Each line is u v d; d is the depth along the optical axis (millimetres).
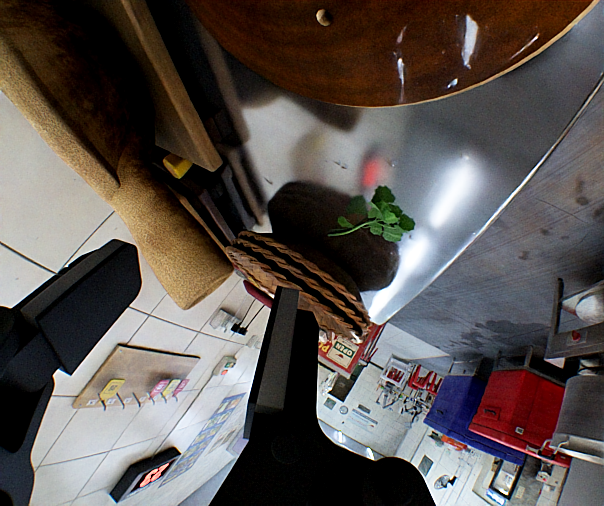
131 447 657
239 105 153
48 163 259
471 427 1827
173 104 146
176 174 275
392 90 81
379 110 102
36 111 69
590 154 651
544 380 1607
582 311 928
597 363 680
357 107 107
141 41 110
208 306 819
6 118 185
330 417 8779
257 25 76
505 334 1934
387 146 115
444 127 90
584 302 885
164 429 845
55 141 80
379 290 261
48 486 316
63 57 81
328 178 161
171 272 117
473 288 1703
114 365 488
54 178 274
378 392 9294
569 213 854
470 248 1415
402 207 141
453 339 2728
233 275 887
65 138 84
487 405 1857
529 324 1605
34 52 67
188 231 130
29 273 271
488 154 87
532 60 55
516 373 1755
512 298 1510
